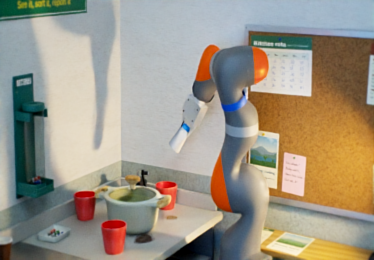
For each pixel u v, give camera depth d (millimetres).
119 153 3697
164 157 3571
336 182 3101
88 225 3228
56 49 3188
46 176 3196
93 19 3410
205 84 3127
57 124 3235
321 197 3146
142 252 2935
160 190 3399
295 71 3132
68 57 3266
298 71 3125
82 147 3414
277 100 3195
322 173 3129
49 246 2992
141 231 3105
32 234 3114
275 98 3199
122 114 3672
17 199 3041
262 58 2736
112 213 3108
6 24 2901
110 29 3539
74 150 3361
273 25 3176
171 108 3512
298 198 3203
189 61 3424
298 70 3124
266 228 3303
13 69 2957
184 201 3499
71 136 3332
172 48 3464
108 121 3587
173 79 3484
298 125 3158
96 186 3540
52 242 3023
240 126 2766
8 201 2993
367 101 2983
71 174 3355
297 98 3144
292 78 3143
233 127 2778
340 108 3049
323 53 3056
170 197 3144
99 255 2903
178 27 3431
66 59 3255
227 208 2872
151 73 3546
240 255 2860
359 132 3019
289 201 3222
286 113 3180
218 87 2745
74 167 3371
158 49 3507
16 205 3039
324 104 3083
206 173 3455
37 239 3066
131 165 3684
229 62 2702
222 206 2880
